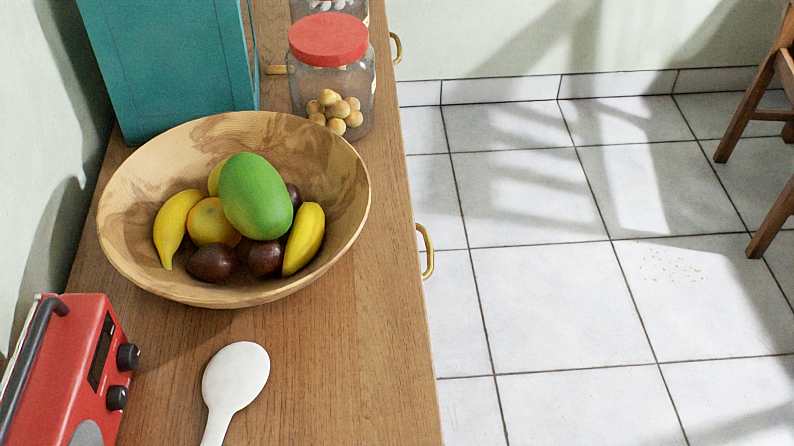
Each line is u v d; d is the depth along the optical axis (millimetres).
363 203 847
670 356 1765
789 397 1689
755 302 1879
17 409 622
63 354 658
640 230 2052
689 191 2163
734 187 2176
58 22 947
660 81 2448
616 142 2316
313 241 842
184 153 940
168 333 824
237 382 766
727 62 2413
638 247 2008
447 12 2190
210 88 993
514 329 1817
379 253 908
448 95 2416
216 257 822
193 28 925
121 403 703
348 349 810
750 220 2082
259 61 1195
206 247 832
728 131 2173
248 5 1087
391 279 880
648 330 1817
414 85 2375
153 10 898
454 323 1829
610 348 1780
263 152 964
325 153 935
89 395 662
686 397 1688
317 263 839
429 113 2414
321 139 936
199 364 796
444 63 2322
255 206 807
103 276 880
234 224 824
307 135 945
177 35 929
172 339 818
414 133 2342
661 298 1887
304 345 814
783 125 2380
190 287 822
